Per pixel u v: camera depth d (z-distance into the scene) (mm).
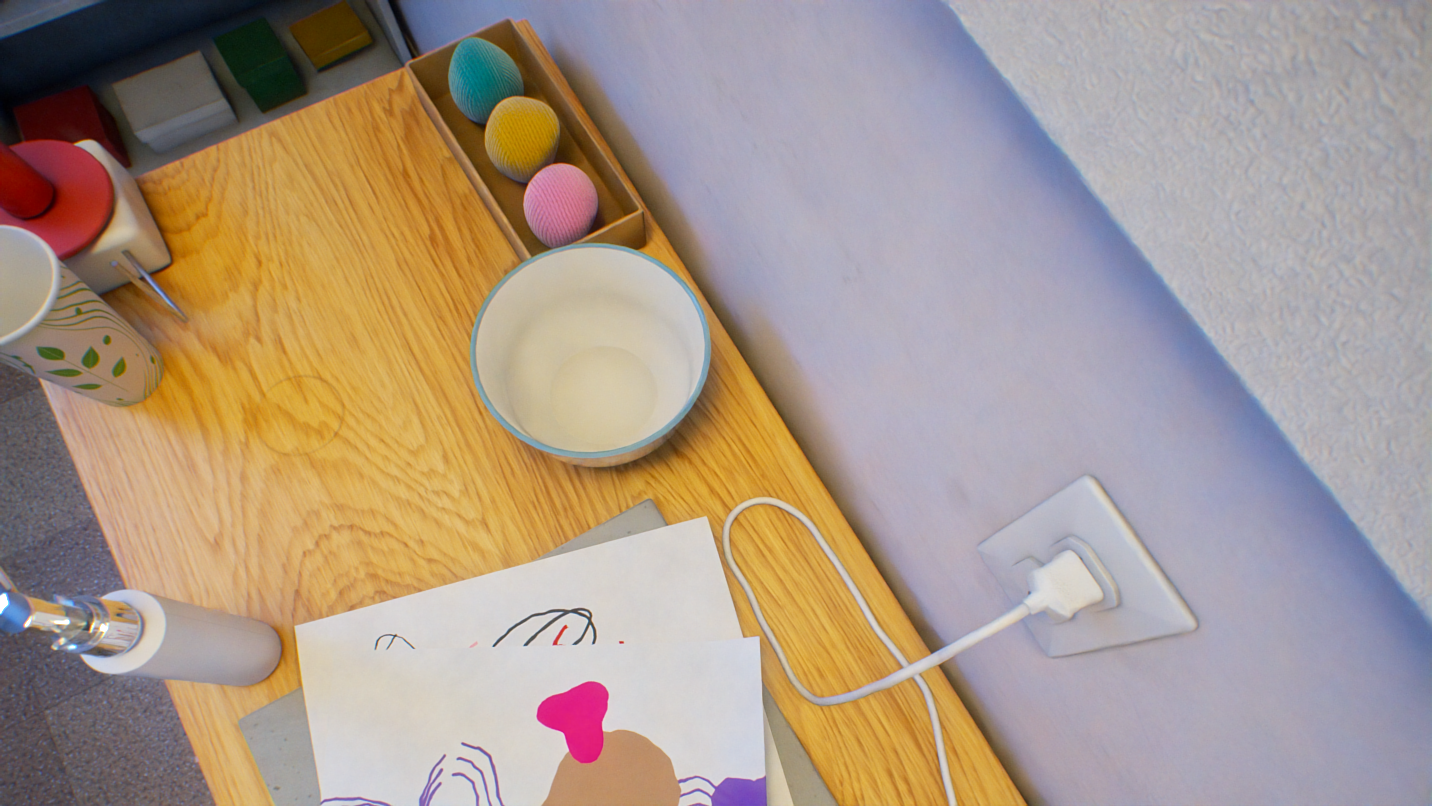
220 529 513
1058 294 256
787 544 521
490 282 562
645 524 509
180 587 503
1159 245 180
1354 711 231
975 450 355
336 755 468
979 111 247
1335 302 150
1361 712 229
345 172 580
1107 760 391
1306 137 140
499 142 531
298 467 524
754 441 538
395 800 462
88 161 517
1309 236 148
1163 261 181
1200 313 179
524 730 474
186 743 1318
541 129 529
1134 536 279
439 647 485
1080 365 264
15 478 1421
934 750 491
